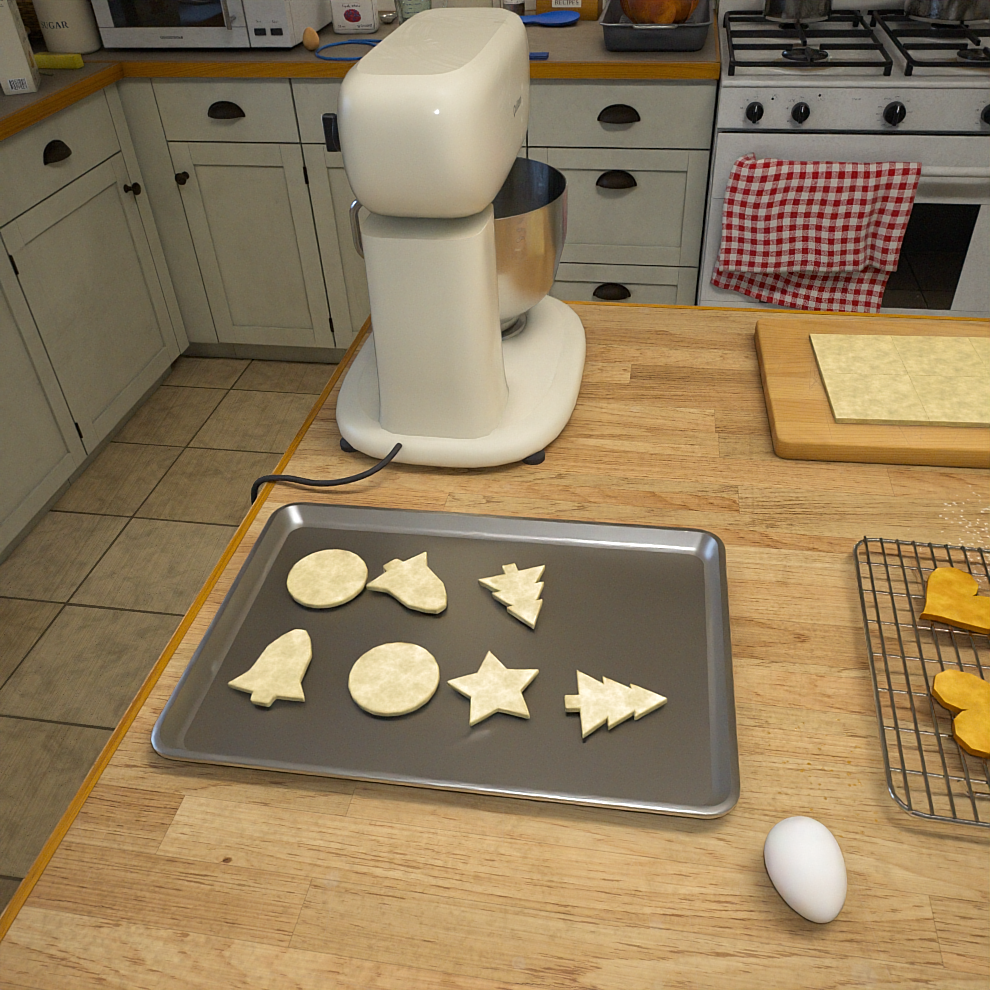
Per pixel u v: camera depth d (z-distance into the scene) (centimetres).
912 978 48.4
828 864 49.5
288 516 79.7
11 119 192.8
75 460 227.8
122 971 50.2
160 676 67.1
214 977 49.7
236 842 56.1
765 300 227.5
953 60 207.2
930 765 58.7
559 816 56.8
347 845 55.7
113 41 234.8
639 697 62.7
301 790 58.9
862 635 67.8
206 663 66.6
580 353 97.2
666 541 75.7
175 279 268.1
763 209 207.2
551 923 51.4
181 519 227.9
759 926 50.9
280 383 279.1
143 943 51.4
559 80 216.4
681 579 73.0
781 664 65.8
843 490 81.5
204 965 50.3
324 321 268.5
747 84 200.2
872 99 198.3
